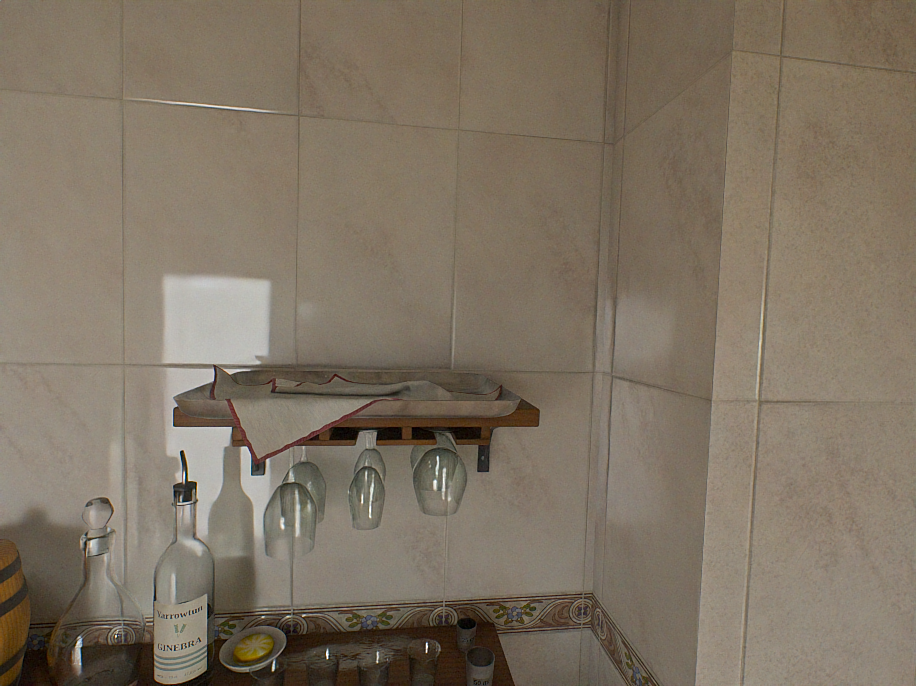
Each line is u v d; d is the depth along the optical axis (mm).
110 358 723
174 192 723
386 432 618
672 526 621
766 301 554
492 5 776
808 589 584
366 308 773
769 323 556
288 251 751
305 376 745
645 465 690
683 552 597
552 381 825
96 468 728
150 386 733
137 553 743
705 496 558
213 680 678
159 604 628
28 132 691
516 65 787
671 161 644
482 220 793
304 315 760
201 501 753
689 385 593
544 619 847
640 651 691
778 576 577
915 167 573
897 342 583
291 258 752
